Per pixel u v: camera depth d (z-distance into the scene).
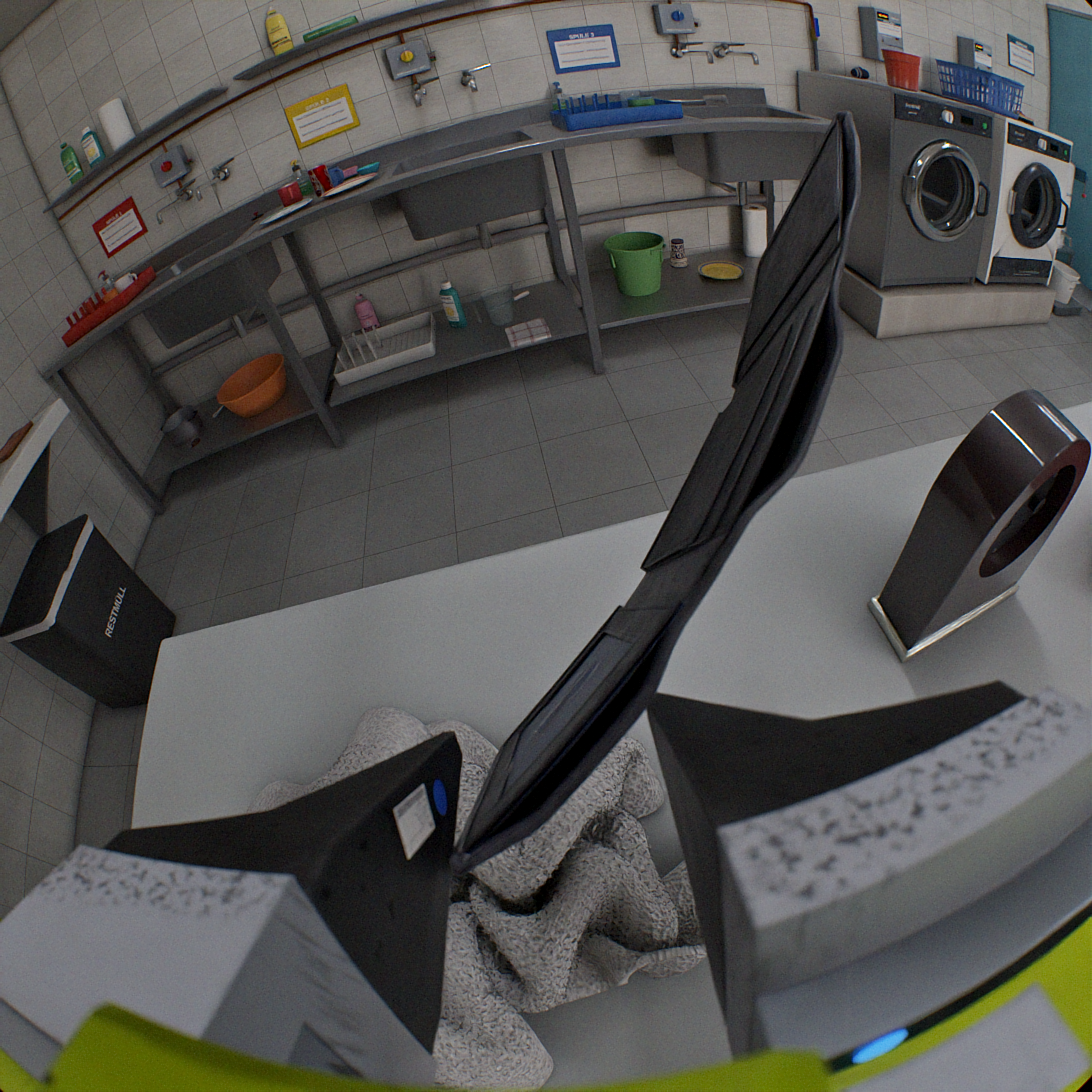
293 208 1.473
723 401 1.724
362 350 1.920
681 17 1.253
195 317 1.520
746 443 0.098
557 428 1.790
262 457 2.102
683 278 1.973
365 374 1.910
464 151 1.602
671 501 1.492
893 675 0.249
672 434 1.665
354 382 1.926
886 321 1.754
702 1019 0.164
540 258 2.120
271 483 1.961
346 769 0.230
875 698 0.244
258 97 1.320
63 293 1.461
